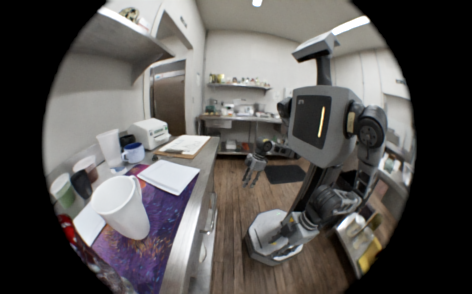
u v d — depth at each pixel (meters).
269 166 2.077
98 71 0.195
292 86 2.354
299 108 0.367
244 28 1.762
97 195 0.076
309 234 0.167
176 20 0.642
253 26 1.633
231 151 2.266
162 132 0.555
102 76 0.236
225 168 2.017
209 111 2.261
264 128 2.767
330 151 0.249
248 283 0.368
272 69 2.231
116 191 0.120
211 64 2.220
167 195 0.233
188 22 0.923
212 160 0.428
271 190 1.455
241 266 0.529
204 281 0.310
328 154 0.256
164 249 0.108
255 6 0.927
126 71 0.401
